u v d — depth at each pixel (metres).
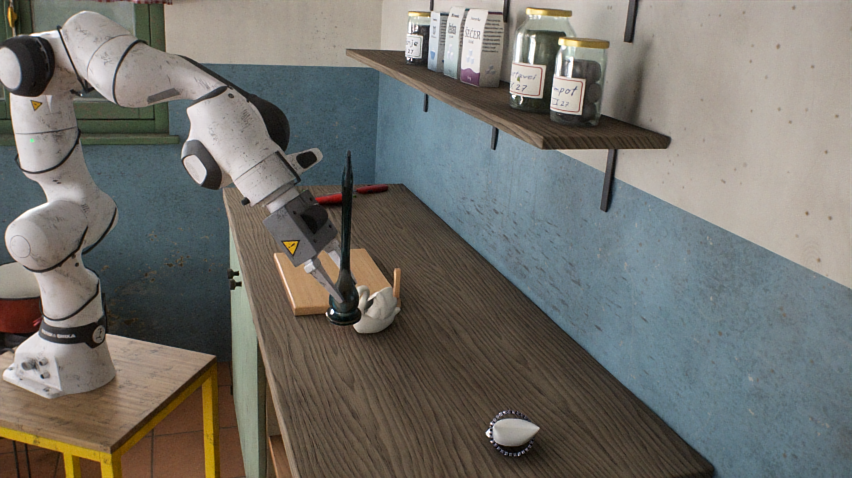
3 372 1.546
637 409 1.318
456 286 1.811
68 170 1.384
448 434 1.209
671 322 1.261
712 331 1.164
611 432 1.243
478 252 2.064
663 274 1.277
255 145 1.083
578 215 1.541
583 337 1.541
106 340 1.563
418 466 1.123
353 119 2.994
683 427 1.241
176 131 2.793
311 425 1.209
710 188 1.155
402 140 2.705
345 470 1.103
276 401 1.289
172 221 2.895
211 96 1.072
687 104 1.198
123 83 1.193
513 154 1.825
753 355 1.081
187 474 2.426
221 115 1.067
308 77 2.884
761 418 1.070
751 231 1.075
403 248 2.047
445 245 2.092
